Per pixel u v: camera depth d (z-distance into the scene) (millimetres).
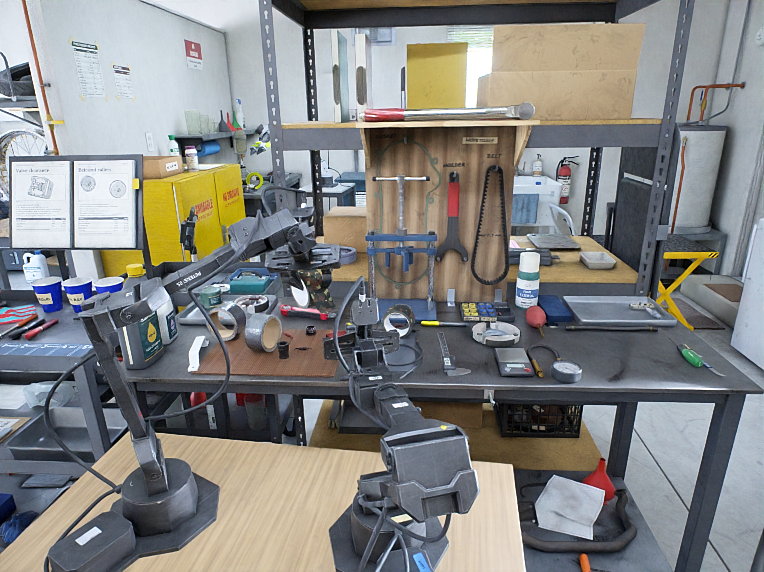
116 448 1156
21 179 1496
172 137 3189
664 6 4023
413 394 1162
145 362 1204
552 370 1134
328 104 4448
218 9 4250
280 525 933
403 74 1561
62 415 1535
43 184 1491
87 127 2533
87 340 1391
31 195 1494
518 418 2223
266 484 1037
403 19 1959
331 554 870
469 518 942
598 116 1519
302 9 1926
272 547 886
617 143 1492
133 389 1204
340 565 838
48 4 2251
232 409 2160
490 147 1436
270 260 997
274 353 1268
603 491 1643
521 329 1392
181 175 2732
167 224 2560
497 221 1505
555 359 1222
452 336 1357
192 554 873
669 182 1581
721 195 4091
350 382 819
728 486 1972
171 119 3399
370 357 901
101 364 816
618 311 1496
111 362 822
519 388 1111
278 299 1647
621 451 1715
